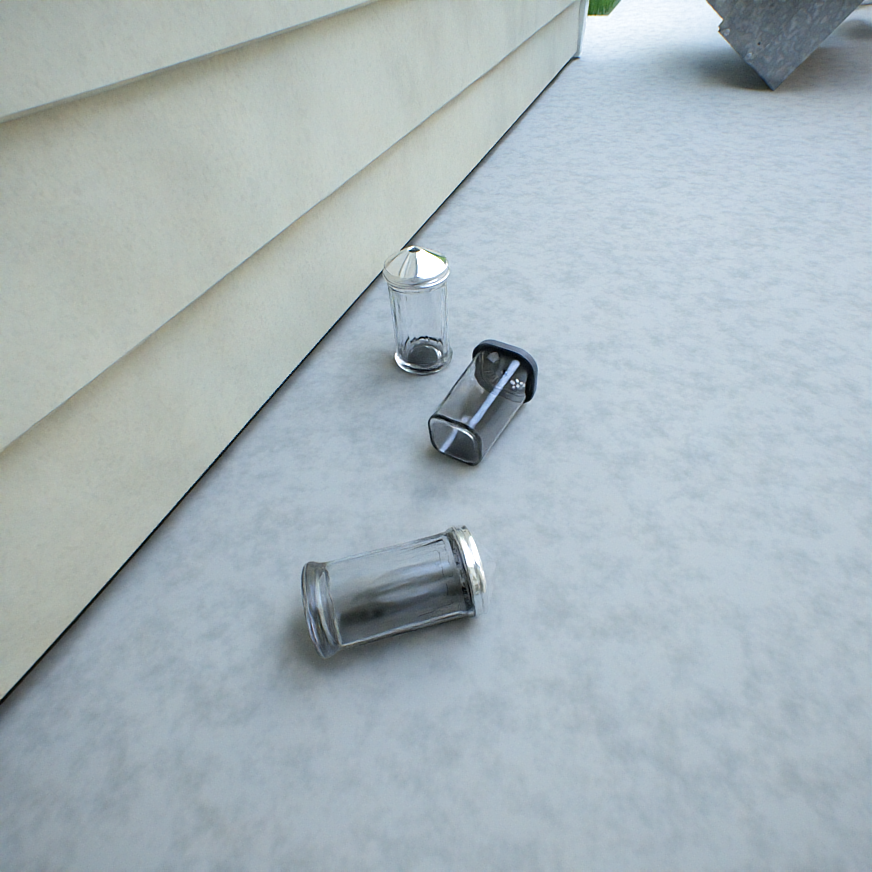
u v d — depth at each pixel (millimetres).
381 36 622
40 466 355
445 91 814
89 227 343
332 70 548
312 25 508
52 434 358
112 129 347
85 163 334
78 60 311
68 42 305
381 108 649
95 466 392
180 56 370
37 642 375
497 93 1087
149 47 349
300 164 526
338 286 658
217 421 502
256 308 525
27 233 311
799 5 1281
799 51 1327
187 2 369
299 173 527
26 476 348
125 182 360
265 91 466
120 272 368
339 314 672
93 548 402
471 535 385
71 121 323
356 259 686
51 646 411
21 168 303
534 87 1344
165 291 405
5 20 277
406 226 804
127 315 378
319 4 495
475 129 1005
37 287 320
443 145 879
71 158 326
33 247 315
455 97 891
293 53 490
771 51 1350
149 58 350
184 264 417
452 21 795
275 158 491
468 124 967
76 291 342
